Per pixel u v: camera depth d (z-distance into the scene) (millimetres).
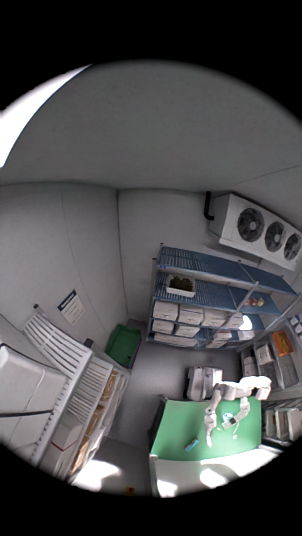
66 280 660
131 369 1449
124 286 1825
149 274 1547
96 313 1118
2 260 205
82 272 823
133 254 1424
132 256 1446
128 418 715
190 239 1118
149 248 1318
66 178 332
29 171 125
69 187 437
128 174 470
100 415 375
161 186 783
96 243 926
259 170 120
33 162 98
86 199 628
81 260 784
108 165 312
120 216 1156
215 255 1128
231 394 356
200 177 396
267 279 767
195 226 1017
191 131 91
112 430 505
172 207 967
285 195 134
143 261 1449
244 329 1067
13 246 249
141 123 83
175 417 481
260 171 122
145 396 1055
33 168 124
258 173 137
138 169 394
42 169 158
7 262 232
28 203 249
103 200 821
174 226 1084
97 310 1133
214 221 751
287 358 487
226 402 493
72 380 206
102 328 1282
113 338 1515
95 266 989
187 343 1617
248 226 515
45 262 464
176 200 911
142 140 151
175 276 1289
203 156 189
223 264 948
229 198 453
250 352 1287
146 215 1087
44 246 434
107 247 1126
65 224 538
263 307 893
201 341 1724
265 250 528
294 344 477
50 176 238
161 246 1207
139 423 654
